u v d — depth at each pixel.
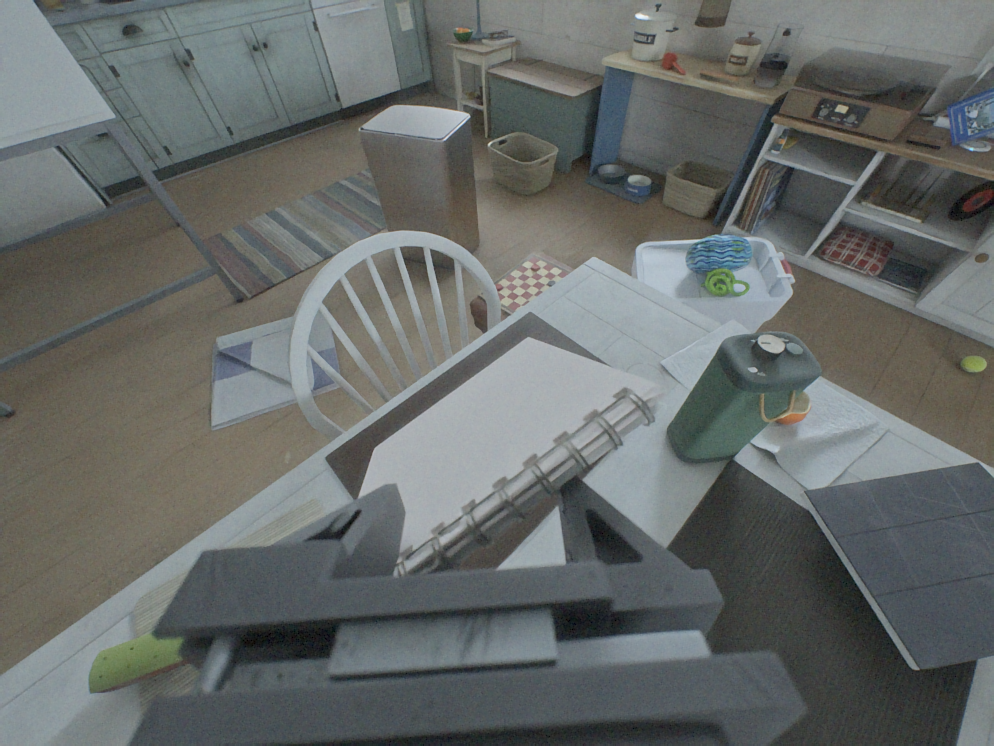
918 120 1.597
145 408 1.574
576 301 0.785
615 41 2.346
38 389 1.654
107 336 1.838
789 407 0.426
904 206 1.673
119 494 1.353
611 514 0.114
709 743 0.057
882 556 0.446
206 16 2.441
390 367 0.837
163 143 2.629
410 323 1.819
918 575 0.433
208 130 2.757
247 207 2.528
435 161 1.602
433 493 0.151
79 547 1.247
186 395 1.607
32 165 2.192
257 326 1.819
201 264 2.163
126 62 2.318
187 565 0.505
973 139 1.457
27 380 1.688
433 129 1.596
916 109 1.419
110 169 2.530
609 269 0.843
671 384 0.653
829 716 0.393
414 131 1.590
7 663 1.063
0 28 1.063
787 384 0.407
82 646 0.454
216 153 2.906
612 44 2.367
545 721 0.057
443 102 3.565
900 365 1.573
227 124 2.805
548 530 0.516
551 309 0.773
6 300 2.031
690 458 0.554
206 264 2.161
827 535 0.470
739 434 0.496
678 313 0.754
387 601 0.073
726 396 0.441
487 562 0.492
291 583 0.077
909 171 1.757
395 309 1.882
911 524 0.467
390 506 0.122
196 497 1.336
